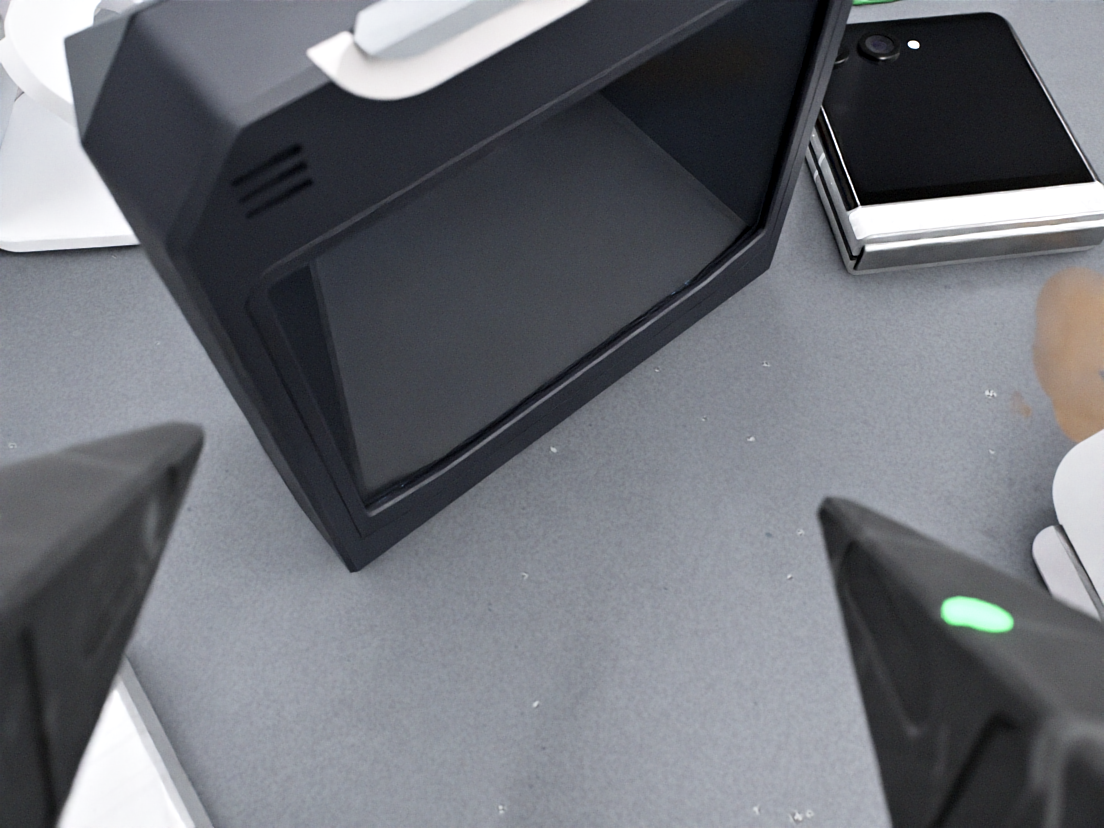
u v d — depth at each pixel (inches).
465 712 8.43
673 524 9.36
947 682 3.32
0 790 2.62
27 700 2.80
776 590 9.01
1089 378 10.20
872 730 3.83
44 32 9.15
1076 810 2.60
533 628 8.82
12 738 2.72
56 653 2.89
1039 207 10.57
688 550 9.22
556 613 8.89
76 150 11.51
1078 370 10.25
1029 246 10.78
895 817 3.57
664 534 9.30
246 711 8.43
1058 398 10.07
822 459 9.73
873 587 4.04
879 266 10.73
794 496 9.52
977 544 9.26
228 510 9.43
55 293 10.80
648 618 8.87
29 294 10.79
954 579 3.74
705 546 9.24
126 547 3.51
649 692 8.52
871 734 3.83
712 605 8.94
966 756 3.15
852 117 11.29
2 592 2.55
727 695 8.51
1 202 11.07
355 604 8.93
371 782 8.13
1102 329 10.53
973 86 11.57
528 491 9.54
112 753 7.63
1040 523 9.37
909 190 10.70
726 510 9.44
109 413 9.99
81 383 10.18
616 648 8.73
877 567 3.96
